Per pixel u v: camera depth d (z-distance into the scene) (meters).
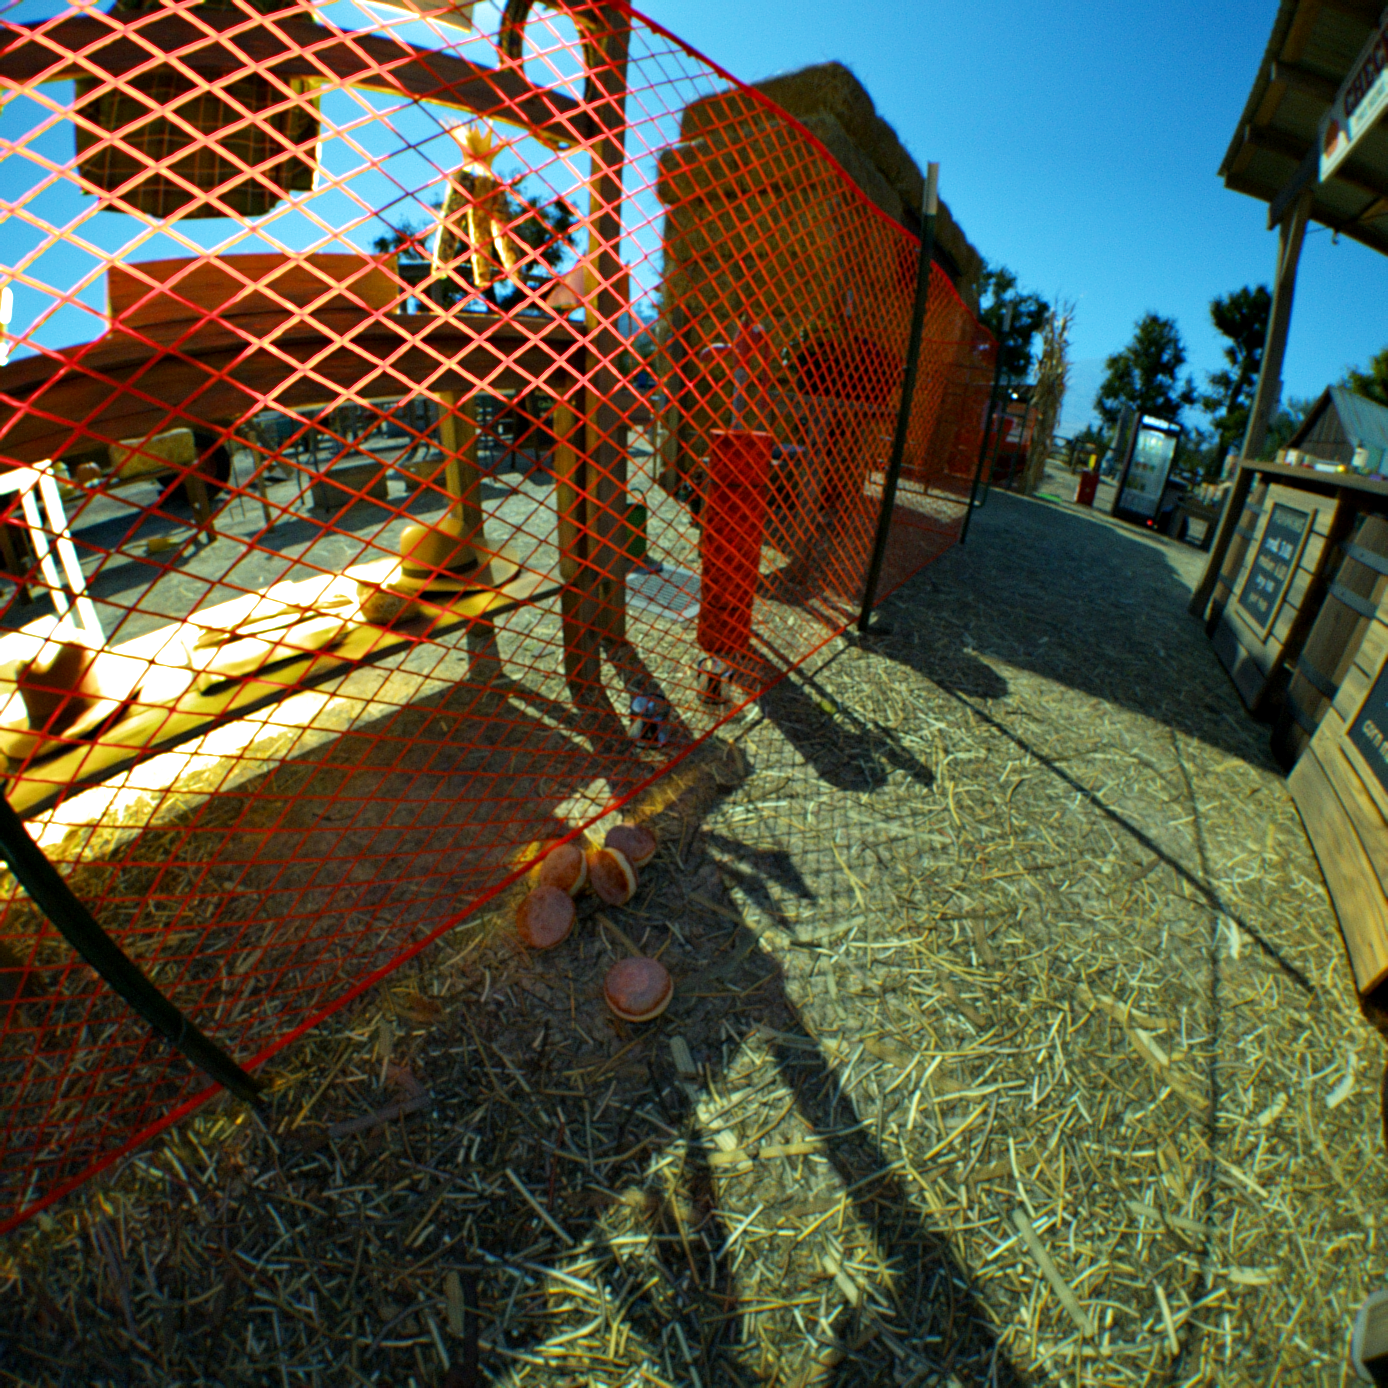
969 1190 0.449
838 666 1.548
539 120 0.641
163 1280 0.265
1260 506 1.683
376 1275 0.353
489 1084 0.561
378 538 2.616
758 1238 0.426
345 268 0.594
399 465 5.223
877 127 2.570
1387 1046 0.408
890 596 2.116
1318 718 1.005
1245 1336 0.183
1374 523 0.811
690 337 3.203
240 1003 0.586
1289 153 0.850
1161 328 25.606
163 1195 0.346
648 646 1.598
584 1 0.549
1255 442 1.826
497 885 0.778
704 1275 0.393
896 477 1.507
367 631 0.939
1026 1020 0.632
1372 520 0.821
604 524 1.121
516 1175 0.473
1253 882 0.800
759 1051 0.619
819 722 1.287
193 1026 0.408
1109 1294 0.304
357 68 0.411
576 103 0.666
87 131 0.243
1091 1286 0.319
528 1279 0.378
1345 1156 0.304
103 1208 0.299
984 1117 0.523
